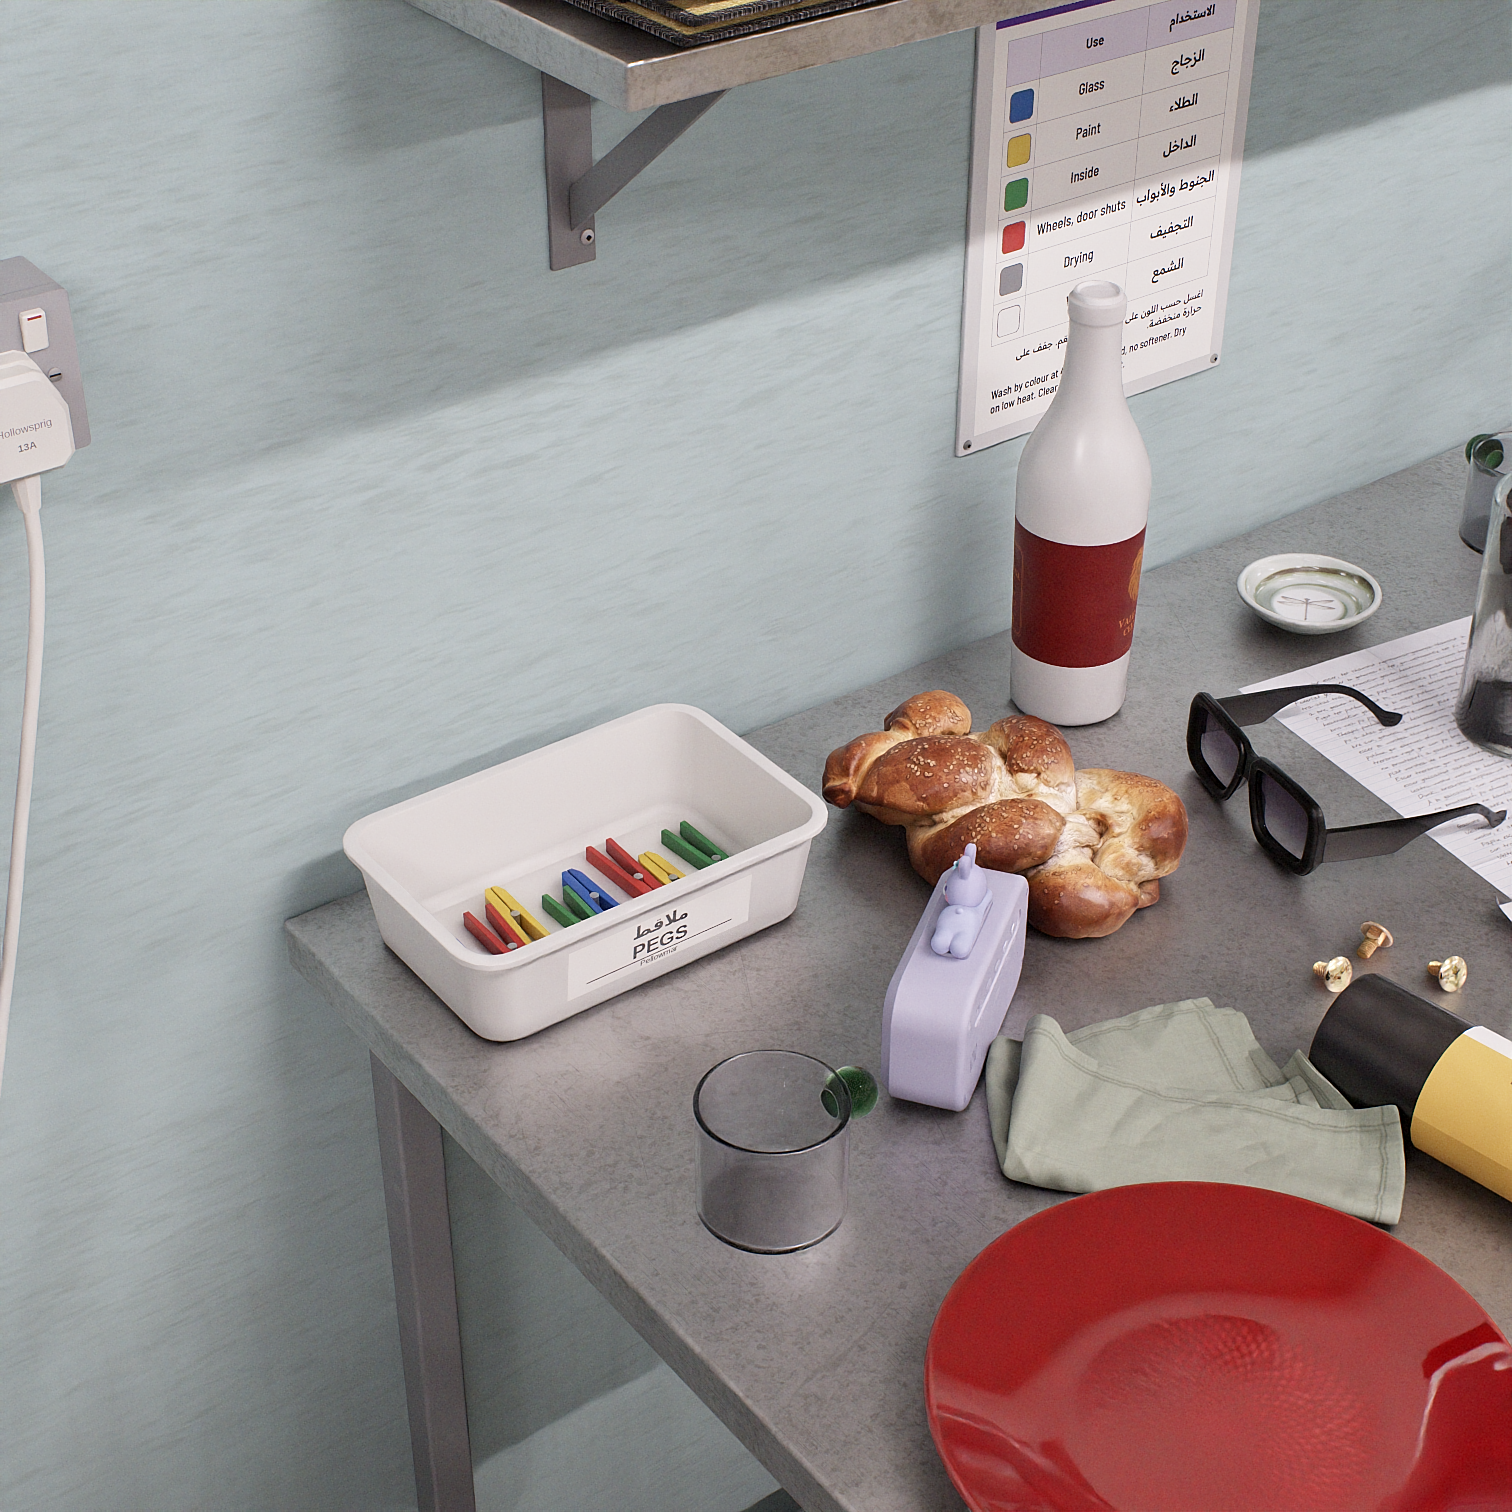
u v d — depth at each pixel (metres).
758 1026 1.386
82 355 1.240
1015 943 1.376
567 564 1.488
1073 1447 1.132
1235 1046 1.354
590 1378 1.856
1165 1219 1.232
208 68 1.212
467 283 1.356
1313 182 1.734
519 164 1.342
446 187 1.321
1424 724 1.635
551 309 1.397
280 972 1.498
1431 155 1.798
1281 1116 1.309
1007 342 1.619
